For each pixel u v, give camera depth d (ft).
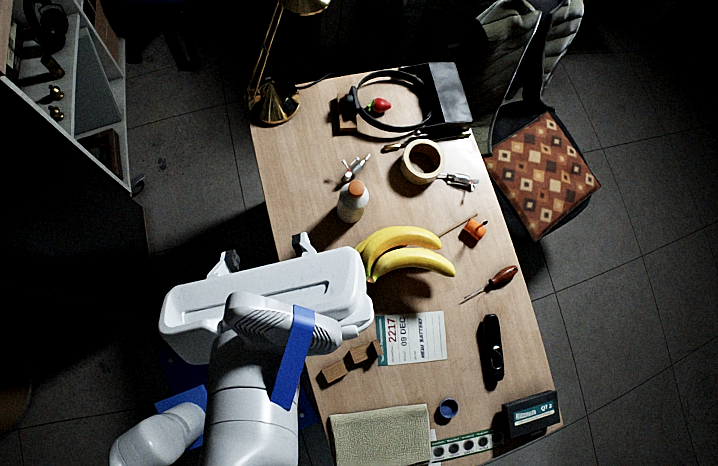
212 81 5.868
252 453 0.766
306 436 4.741
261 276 1.233
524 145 4.226
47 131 2.905
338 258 1.218
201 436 2.832
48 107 3.206
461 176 3.073
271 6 6.366
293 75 6.035
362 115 3.050
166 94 5.734
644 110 6.794
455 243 2.988
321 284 1.166
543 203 4.083
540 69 3.751
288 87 3.003
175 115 5.659
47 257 2.608
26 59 3.540
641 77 7.036
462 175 3.059
